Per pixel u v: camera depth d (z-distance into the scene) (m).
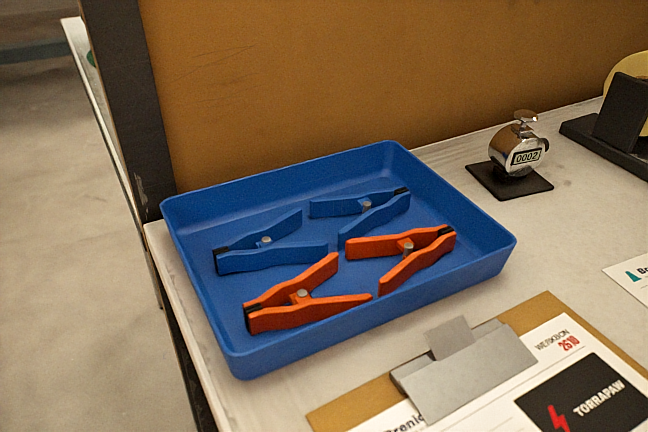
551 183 0.548
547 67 0.663
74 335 1.490
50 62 3.085
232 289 0.415
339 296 0.382
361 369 0.360
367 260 0.444
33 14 3.631
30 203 1.984
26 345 1.460
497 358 0.359
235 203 0.484
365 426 0.323
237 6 0.429
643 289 0.425
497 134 0.527
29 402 1.321
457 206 0.468
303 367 0.361
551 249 0.464
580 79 0.711
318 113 0.531
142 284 1.654
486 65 0.608
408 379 0.340
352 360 0.366
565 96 0.716
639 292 0.422
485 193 0.532
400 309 0.384
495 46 0.597
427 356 0.359
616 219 0.501
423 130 0.619
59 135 2.400
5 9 3.549
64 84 2.844
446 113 0.622
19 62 2.855
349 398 0.339
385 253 0.444
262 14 0.443
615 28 0.684
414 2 0.510
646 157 0.562
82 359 1.425
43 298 1.601
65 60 3.114
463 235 0.467
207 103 0.465
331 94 0.525
